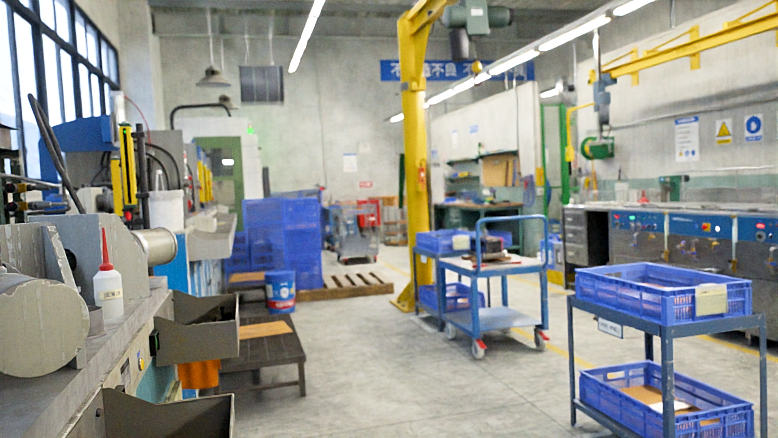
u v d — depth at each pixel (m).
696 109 5.274
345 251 9.035
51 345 0.712
